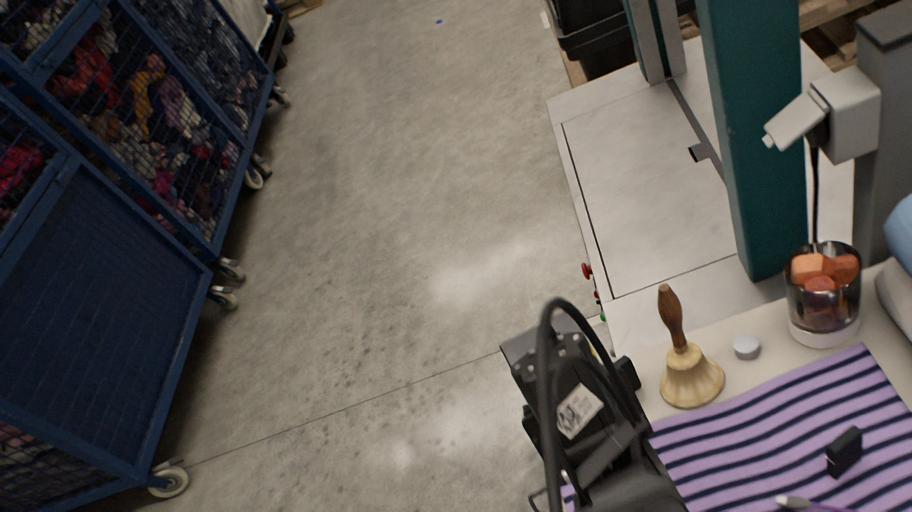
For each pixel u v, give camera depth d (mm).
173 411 2646
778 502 638
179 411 2633
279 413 2432
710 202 1113
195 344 2894
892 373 696
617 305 1034
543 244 2541
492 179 2945
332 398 2388
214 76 3612
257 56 4036
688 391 739
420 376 2309
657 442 732
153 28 3174
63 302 2142
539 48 3609
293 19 5342
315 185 3461
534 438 547
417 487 2013
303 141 3850
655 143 1269
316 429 2315
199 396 2652
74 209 2316
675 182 1176
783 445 683
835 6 1780
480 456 2007
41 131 2278
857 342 733
